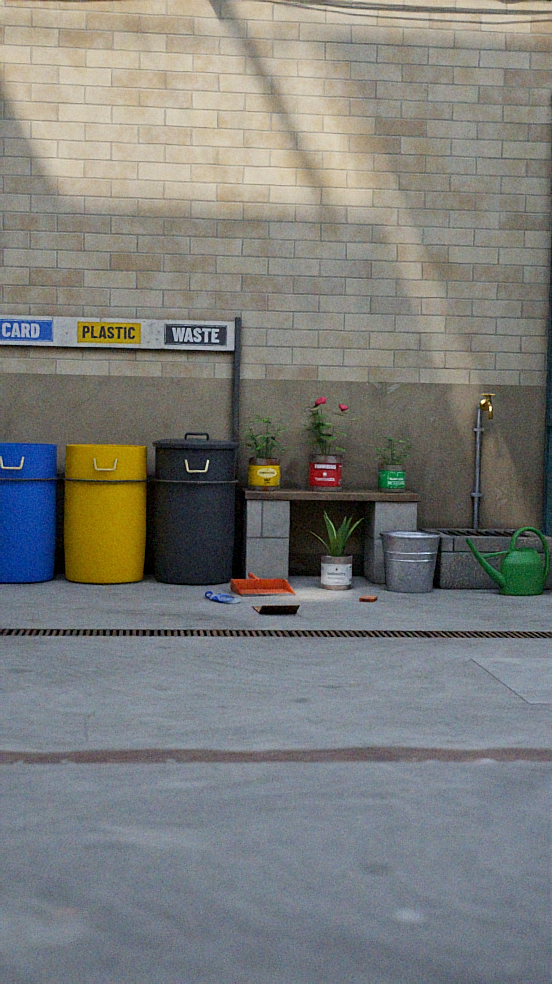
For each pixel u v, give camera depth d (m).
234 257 6.572
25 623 5.067
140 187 6.507
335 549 6.208
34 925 2.148
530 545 6.335
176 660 4.395
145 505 6.324
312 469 6.464
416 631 5.082
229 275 6.575
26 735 3.366
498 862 2.495
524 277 6.720
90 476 6.153
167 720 3.557
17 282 6.478
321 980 1.965
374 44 6.576
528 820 2.756
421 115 6.620
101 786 2.932
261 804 2.824
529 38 6.649
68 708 3.673
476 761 3.210
